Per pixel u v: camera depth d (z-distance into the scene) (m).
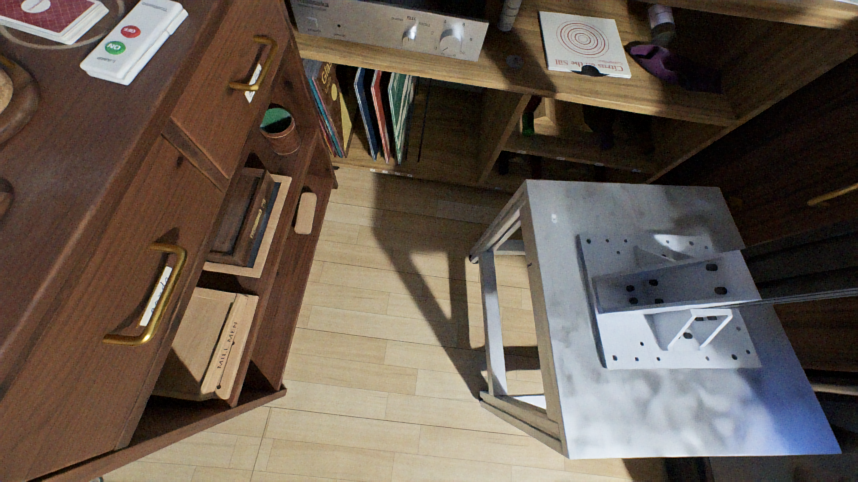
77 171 0.260
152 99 0.294
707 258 0.405
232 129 0.425
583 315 0.506
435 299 0.963
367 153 1.032
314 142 0.771
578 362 0.478
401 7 0.565
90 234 0.250
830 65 0.548
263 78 0.416
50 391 0.247
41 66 0.296
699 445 0.450
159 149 0.310
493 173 1.049
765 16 0.477
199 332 0.546
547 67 0.682
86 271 0.258
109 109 0.286
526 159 1.076
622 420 0.452
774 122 0.686
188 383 0.515
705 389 0.480
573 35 0.724
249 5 0.422
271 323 0.819
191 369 0.523
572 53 0.699
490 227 0.805
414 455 0.803
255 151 0.739
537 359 0.923
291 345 0.874
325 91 0.787
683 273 0.446
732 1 0.462
